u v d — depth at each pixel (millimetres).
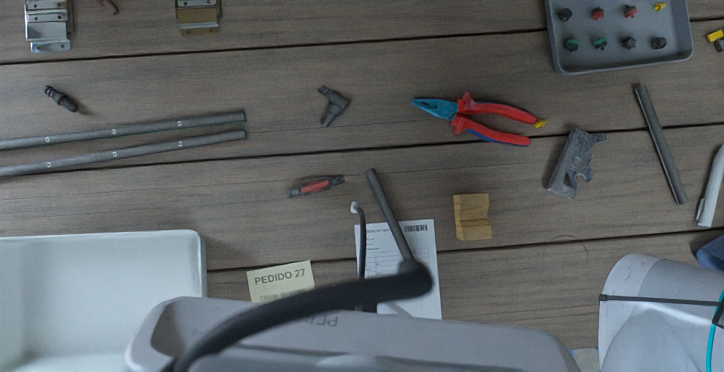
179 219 742
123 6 751
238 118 736
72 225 736
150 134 745
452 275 754
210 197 745
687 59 750
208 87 751
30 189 736
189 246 738
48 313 727
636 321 423
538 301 757
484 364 206
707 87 780
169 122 733
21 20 745
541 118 768
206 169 746
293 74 757
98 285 731
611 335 446
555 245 761
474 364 206
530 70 771
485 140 790
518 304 756
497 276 756
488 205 721
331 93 742
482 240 757
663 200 770
